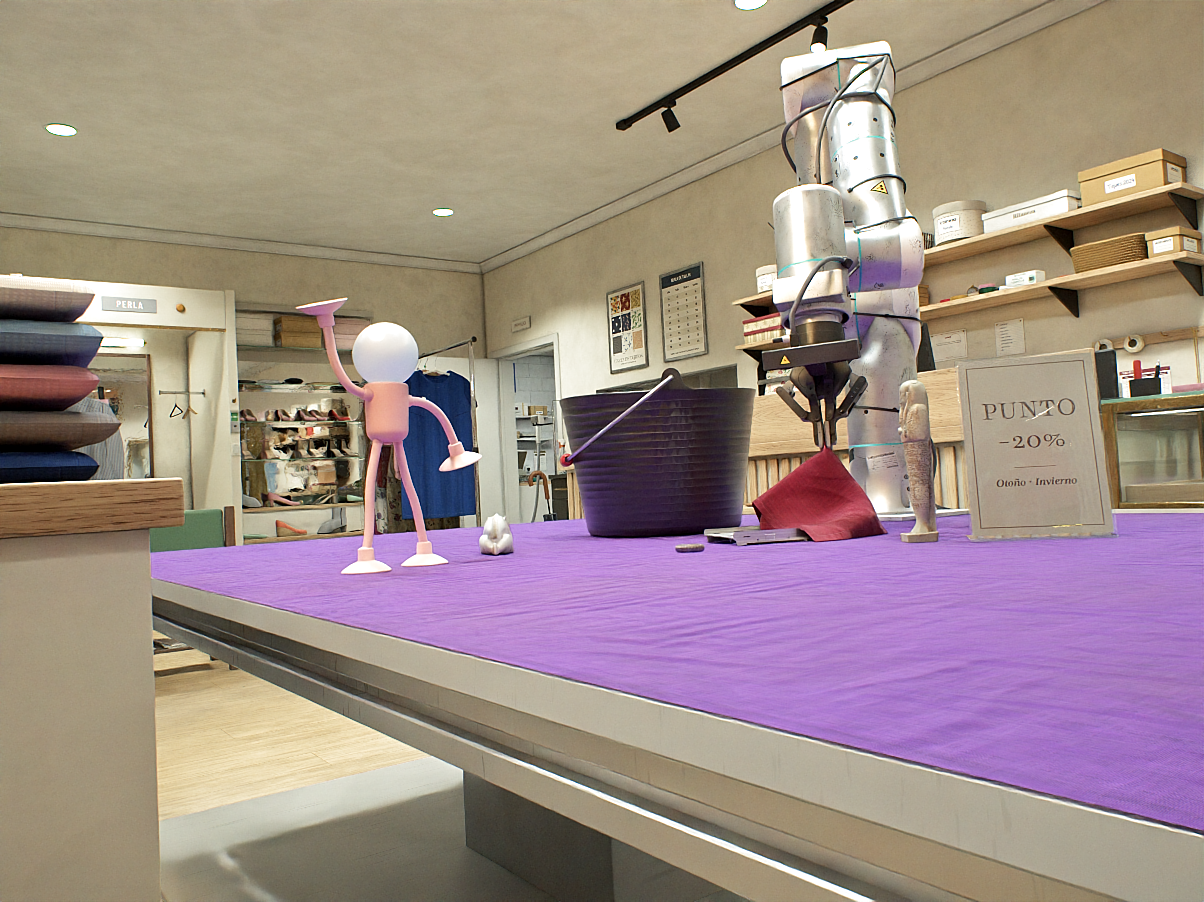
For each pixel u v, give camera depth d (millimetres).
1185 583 633
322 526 7600
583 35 4457
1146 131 4083
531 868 1374
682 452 1421
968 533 1187
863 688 378
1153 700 337
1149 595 587
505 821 1432
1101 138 4239
